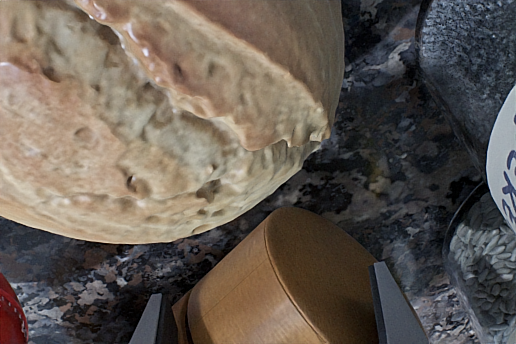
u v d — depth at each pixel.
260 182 0.211
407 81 0.296
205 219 0.214
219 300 0.288
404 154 0.318
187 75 0.178
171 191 0.195
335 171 0.315
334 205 0.327
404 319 0.258
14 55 0.166
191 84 0.178
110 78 0.175
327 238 0.312
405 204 0.335
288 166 0.215
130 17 0.168
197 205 0.203
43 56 0.168
